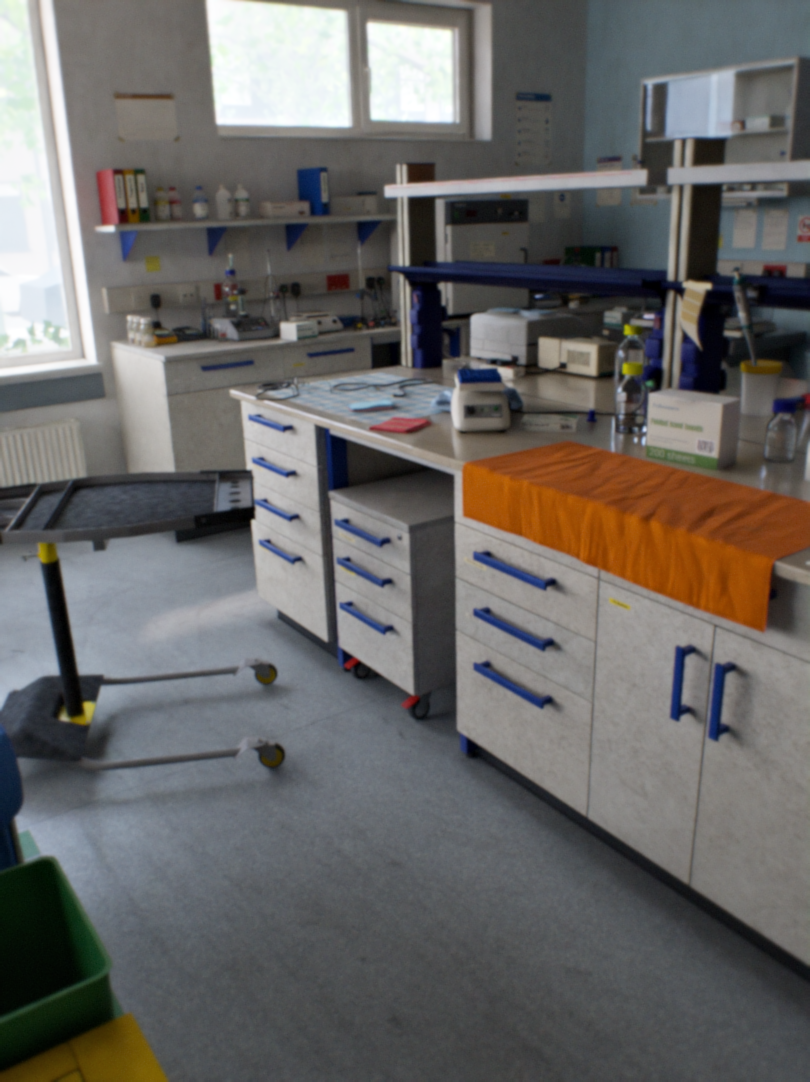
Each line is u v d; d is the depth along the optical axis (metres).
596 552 1.901
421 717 2.850
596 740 2.100
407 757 2.661
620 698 2.006
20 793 1.541
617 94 5.771
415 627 2.692
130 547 4.423
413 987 1.864
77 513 2.521
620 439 2.397
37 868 1.409
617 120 5.817
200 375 4.228
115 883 2.183
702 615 1.769
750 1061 1.668
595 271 2.776
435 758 2.652
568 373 3.354
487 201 4.963
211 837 2.339
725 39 5.081
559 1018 1.779
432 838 2.313
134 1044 1.149
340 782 2.553
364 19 5.162
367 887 2.150
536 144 5.855
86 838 2.346
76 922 1.337
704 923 2.004
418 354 3.522
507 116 5.675
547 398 2.930
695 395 2.143
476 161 5.633
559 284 2.785
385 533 2.691
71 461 4.589
